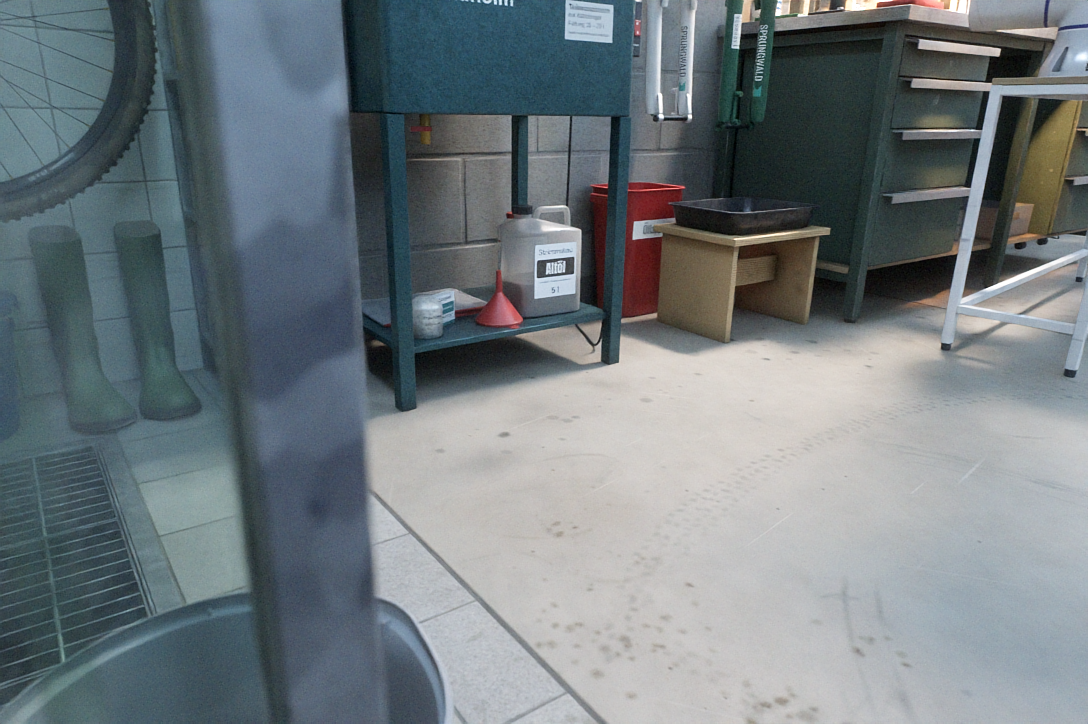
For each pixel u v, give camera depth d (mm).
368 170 1962
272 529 193
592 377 1835
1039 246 3816
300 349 184
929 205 2419
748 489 1299
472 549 1108
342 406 195
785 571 1068
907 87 2174
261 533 194
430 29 1412
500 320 1754
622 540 1138
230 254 170
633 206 2236
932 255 2599
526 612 971
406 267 1518
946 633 947
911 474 1365
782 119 2469
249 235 170
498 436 1494
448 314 1766
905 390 1783
